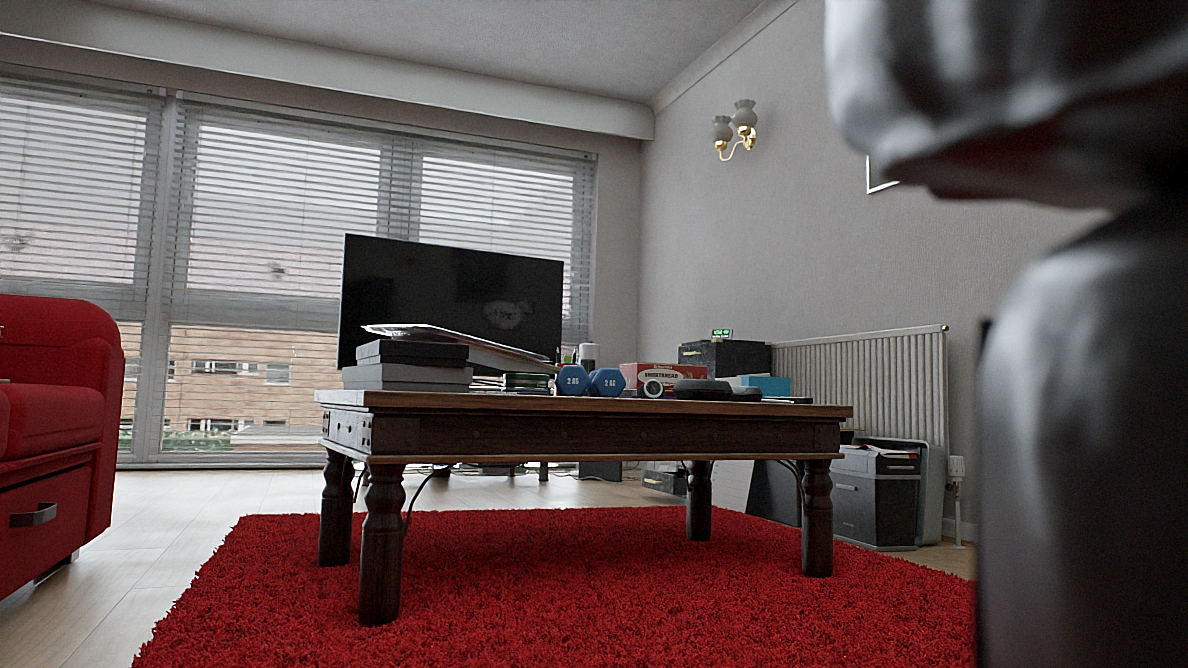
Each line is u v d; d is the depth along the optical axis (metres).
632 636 1.296
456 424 1.474
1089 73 0.187
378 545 1.395
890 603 1.583
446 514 2.631
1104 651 0.214
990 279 2.491
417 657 1.190
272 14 4.030
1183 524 0.196
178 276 4.328
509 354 1.618
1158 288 0.206
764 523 2.586
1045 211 2.321
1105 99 0.185
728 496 3.051
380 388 1.419
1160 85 0.172
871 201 3.044
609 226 5.145
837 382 3.032
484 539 2.173
